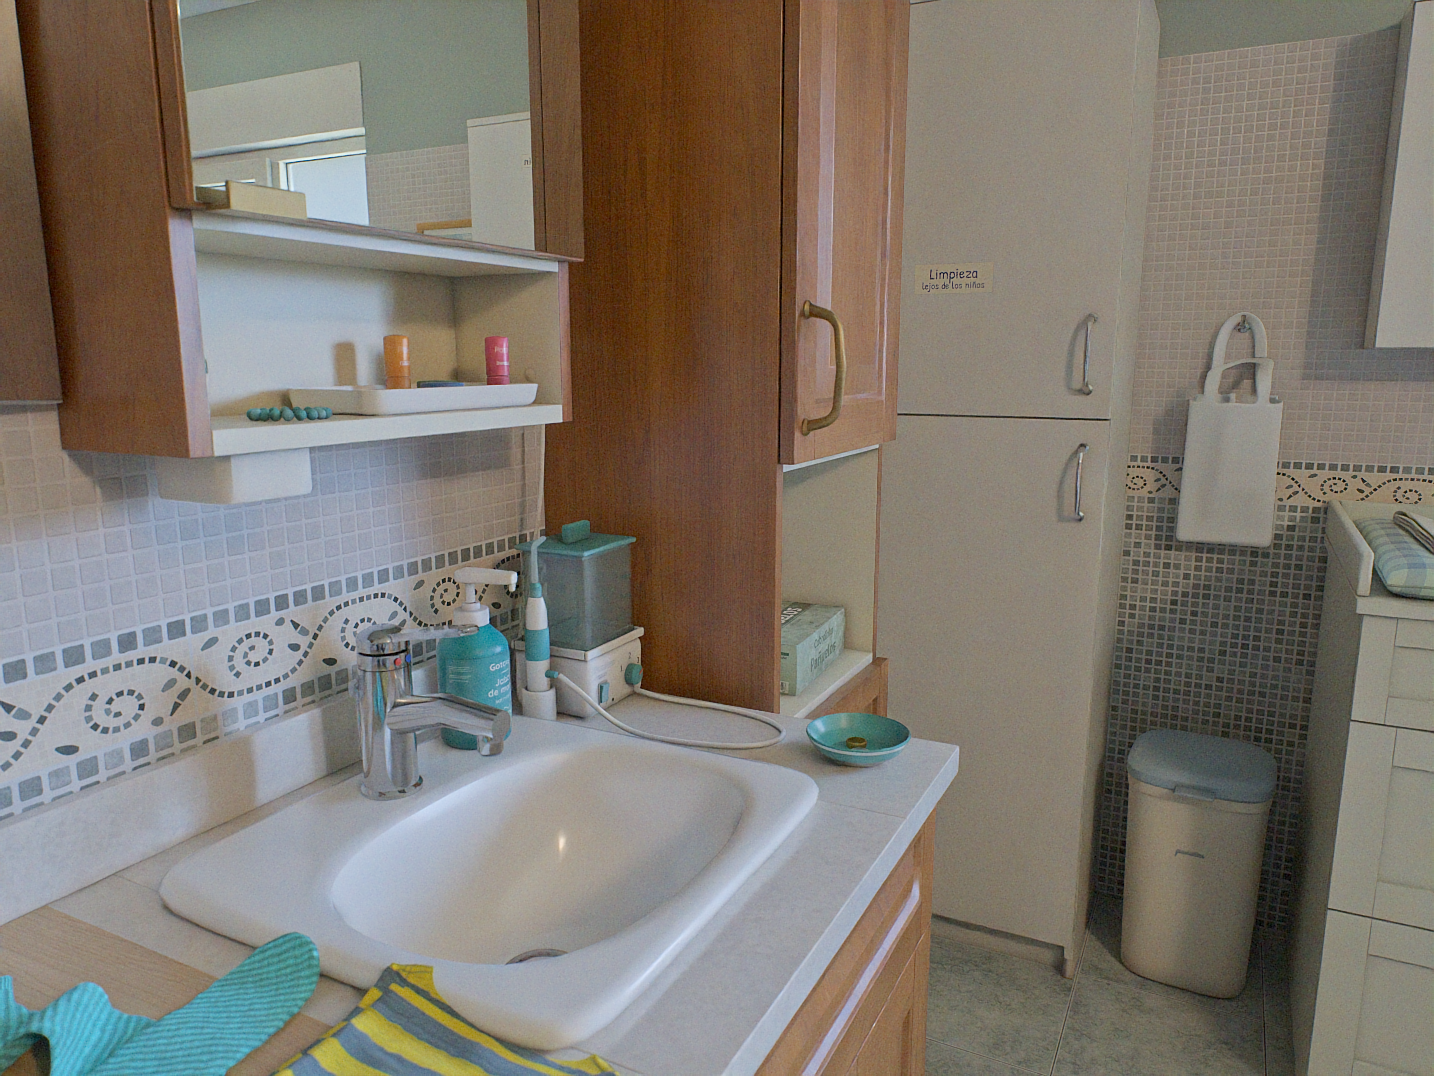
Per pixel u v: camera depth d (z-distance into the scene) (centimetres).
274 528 90.6
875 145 124.7
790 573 151.5
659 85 109.5
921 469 199.6
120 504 77.8
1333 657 179.7
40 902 73.1
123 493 77.9
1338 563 176.1
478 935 87.6
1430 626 146.2
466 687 96.1
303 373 91.3
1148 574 222.0
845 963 83.0
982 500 195.1
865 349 127.7
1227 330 205.9
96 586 76.6
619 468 120.0
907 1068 104.7
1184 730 223.8
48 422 72.5
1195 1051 183.7
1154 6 190.3
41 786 74.2
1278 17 195.2
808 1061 77.8
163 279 65.3
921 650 205.8
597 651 110.4
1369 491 200.4
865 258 124.9
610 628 117.3
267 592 90.5
